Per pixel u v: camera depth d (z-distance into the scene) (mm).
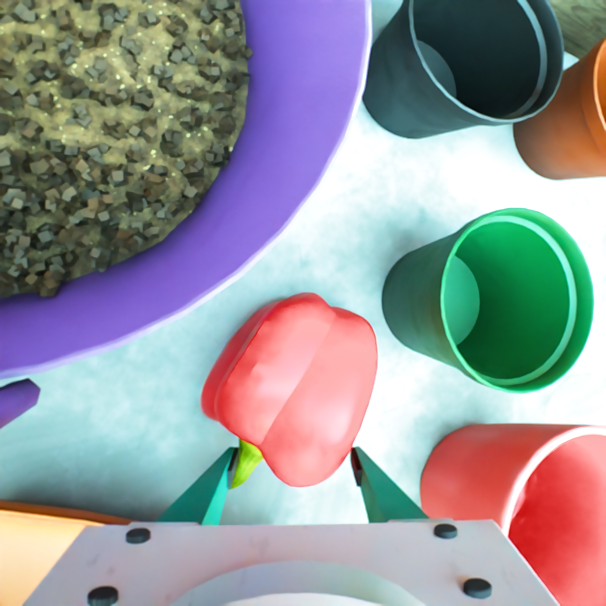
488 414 371
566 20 383
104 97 227
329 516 322
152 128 236
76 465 271
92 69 226
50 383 269
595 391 410
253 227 197
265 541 145
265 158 228
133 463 282
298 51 232
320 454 245
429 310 279
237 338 276
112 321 176
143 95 235
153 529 149
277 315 262
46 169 206
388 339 345
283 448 244
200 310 301
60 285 220
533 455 266
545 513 351
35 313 194
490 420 371
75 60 225
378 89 322
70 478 269
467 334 360
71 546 137
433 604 118
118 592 119
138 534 142
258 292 314
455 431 354
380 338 342
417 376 351
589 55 325
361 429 333
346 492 327
